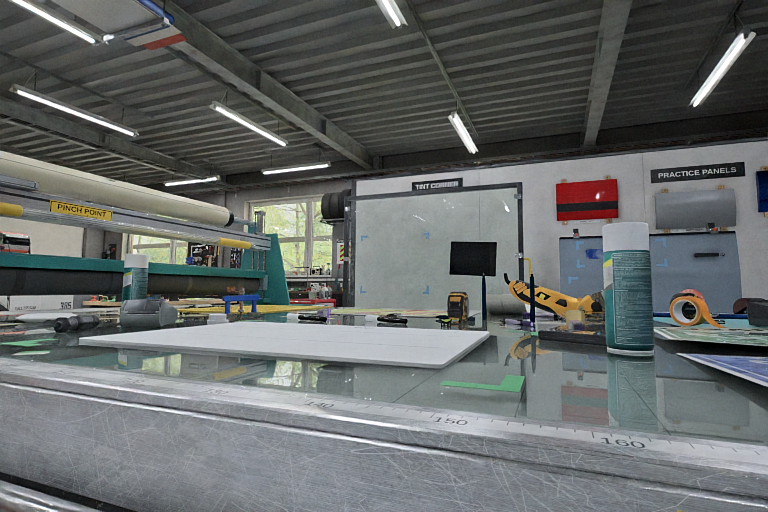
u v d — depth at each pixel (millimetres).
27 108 6322
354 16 4160
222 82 5453
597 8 4017
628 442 238
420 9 4097
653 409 341
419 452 259
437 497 253
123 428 355
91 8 2792
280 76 5375
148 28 2936
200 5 4076
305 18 4264
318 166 7876
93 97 5973
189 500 323
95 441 367
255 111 6513
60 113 6598
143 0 2809
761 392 403
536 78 5477
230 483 310
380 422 272
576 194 3432
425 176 3992
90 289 1426
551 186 3559
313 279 8821
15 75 5370
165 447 336
